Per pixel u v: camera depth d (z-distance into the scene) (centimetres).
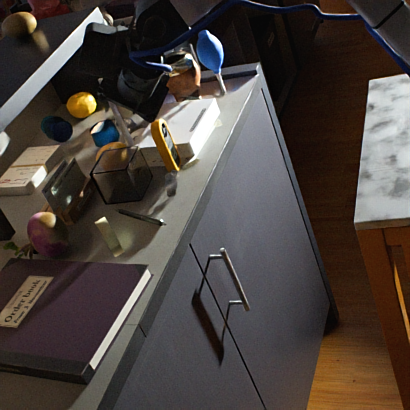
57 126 154.9
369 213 99.7
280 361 155.4
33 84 135.6
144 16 90.7
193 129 134.9
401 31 96.1
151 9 90.3
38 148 154.1
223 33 234.4
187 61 145.0
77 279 109.8
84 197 131.4
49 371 95.2
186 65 144.8
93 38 93.4
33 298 109.6
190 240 117.0
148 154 136.6
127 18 195.2
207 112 139.1
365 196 103.2
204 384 119.6
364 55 329.1
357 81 311.3
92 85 169.7
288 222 166.8
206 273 123.2
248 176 144.8
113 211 127.2
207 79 158.3
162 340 107.3
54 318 103.8
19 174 146.8
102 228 114.4
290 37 306.6
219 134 137.2
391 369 182.5
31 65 140.3
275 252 157.0
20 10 233.5
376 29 96.2
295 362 164.8
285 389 157.2
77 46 150.0
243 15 269.0
